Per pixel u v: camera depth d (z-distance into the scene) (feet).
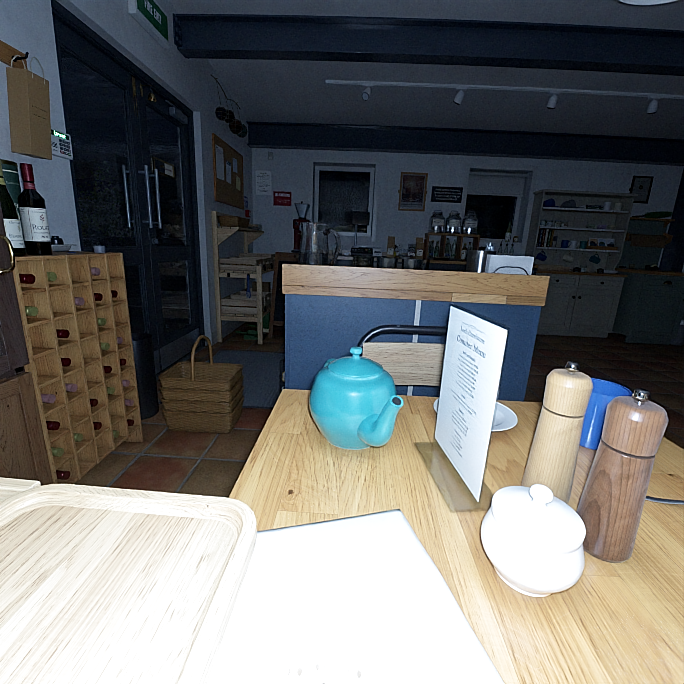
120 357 5.724
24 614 0.807
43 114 4.676
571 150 14.145
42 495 1.151
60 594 0.859
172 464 5.562
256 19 8.453
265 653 0.878
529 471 1.481
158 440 6.201
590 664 0.878
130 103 7.421
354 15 8.375
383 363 3.203
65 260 4.287
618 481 1.126
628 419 1.083
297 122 14.224
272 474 1.571
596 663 0.880
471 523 1.335
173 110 8.943
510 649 0.909
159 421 6.844
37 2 4.810
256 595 1.025
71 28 5.846
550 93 10.998
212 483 5.173
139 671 0.713
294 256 12.774
